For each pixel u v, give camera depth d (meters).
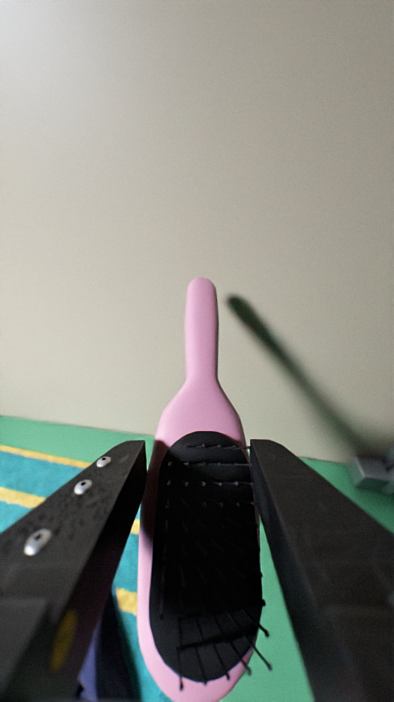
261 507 0.093
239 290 0.225
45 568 0.057
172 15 0.131
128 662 0.222
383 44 0.126
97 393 0.371
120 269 0.231
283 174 0.166
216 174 0.172
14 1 0.137
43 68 0.152
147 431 0.421
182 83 0.146
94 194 0.193
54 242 0.225
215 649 0.085
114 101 0.156
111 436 0.429
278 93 0.142
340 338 0.241
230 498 0.113
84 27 0.138
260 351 0.268
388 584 0.051
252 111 0.149
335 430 0.335
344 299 0.215
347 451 0.362
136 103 0.155
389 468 0.347
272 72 0.138
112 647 0.230
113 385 0.352
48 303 0.273
